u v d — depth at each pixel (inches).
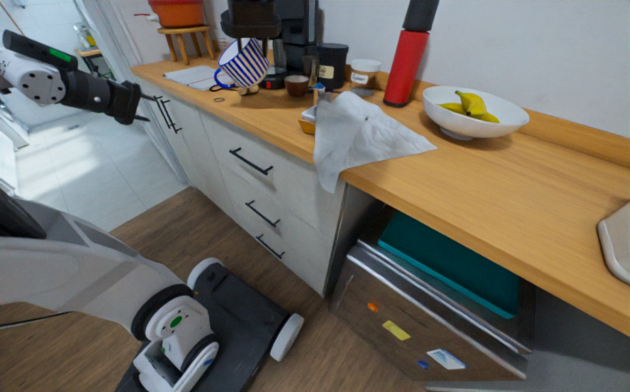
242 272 46.12
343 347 36.48
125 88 19.38
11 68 12.39
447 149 18.00
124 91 19.25
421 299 19.23
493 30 18.55
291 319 33.24
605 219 11.59
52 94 14.08
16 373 31.41
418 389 32.19
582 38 15.33
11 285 7.78
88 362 33.23
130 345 35.41
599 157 18.04
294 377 33.29
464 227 11.91
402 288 19.97
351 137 16.26
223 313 34.05
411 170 15.65
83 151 79.77
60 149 80.91
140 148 81.25
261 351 30.45
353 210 24.17
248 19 14.33
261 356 30.00
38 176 68.37
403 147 17.72
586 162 17.46
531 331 17.01
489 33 18.85
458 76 22.48
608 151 17.43
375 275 21.05
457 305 18.79
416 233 24.28
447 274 20.70
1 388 29.92
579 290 9.26
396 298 20.64
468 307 18.53
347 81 31.21
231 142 27.63
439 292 19.57
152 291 16.17
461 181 14.90
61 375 31.72
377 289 22.16
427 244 23.23
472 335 17.03
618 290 9.22
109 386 31.22
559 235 11.57
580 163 17.29
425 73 24.46
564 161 17.41
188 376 23.54
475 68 21.09
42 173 69.58
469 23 19.37
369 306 25.22
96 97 17.05
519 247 10.96
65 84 15.15
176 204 60.02
